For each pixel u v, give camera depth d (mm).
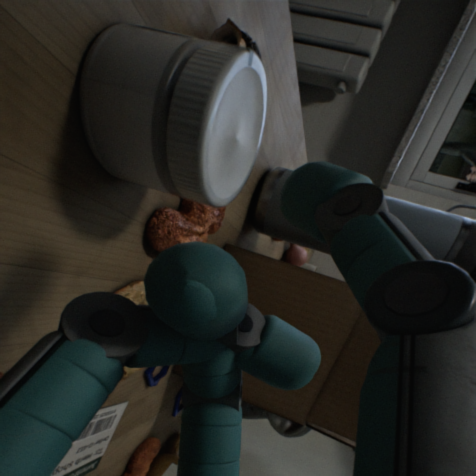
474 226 324
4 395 72
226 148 145
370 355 328
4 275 140
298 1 970
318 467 824
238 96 135
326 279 331
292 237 376
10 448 67
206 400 130
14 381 75
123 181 177
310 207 107
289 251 651
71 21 119
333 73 975
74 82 130
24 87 115
